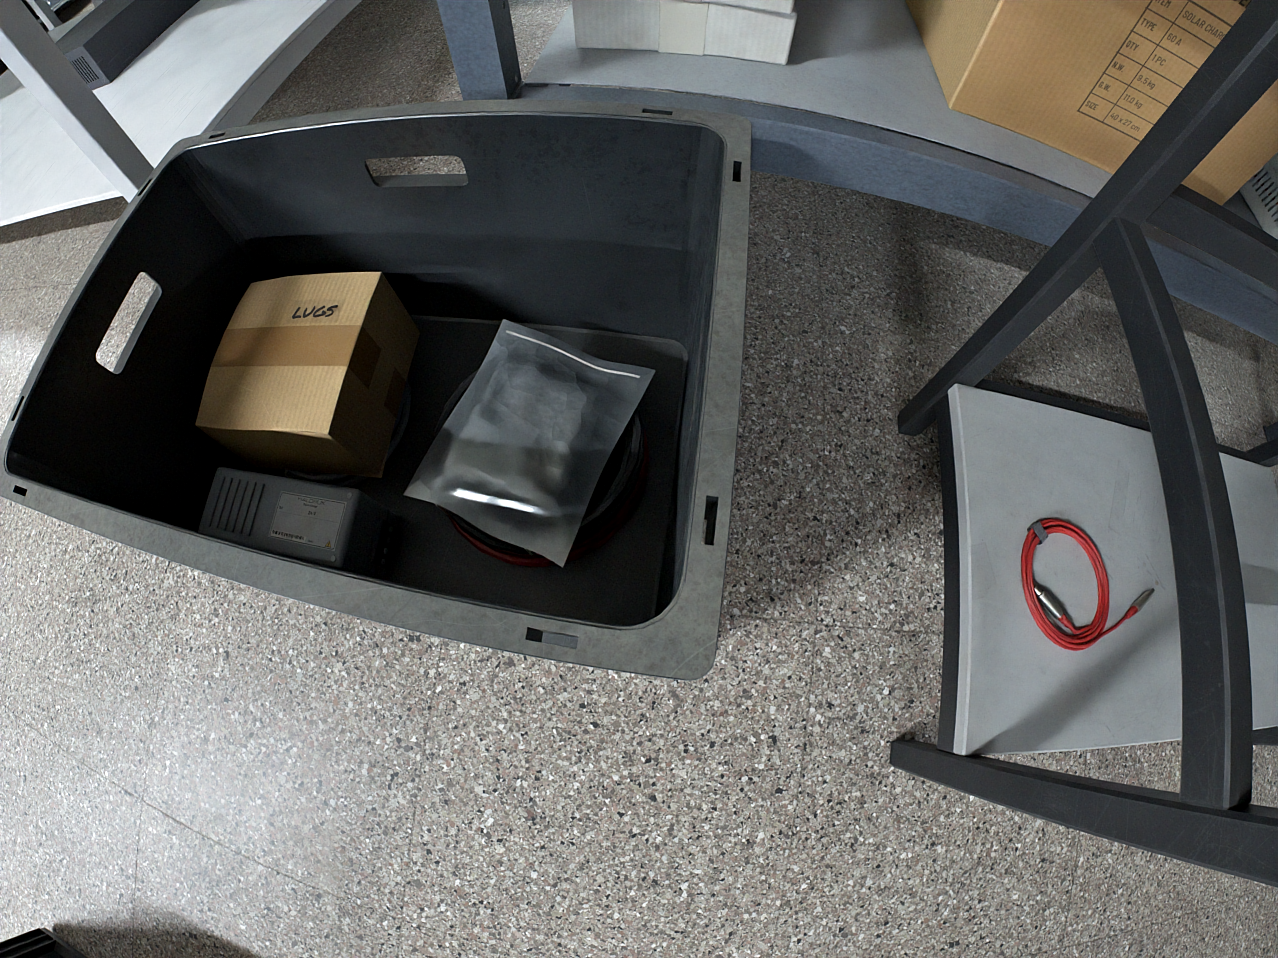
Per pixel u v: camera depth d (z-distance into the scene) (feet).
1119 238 0.818
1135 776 1.502
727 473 0.838
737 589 1.811
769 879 1.469
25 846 1.281
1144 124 1.122
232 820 1.466
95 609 1.710
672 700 1.684
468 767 1.595
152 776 1.490
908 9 1.693
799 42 1.494
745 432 2.010
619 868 1.488
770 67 1.417
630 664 0.739
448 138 1.253
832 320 2.197
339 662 1.700
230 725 1.594
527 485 1.529
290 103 2.920
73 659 1.623
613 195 1.414
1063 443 1.511
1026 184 1.282
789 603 1.793
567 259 1.708
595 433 1.628
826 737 1.634
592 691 1.693
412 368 2.037
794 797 1.566
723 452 0.850
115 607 1.720
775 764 1.607
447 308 2.061
